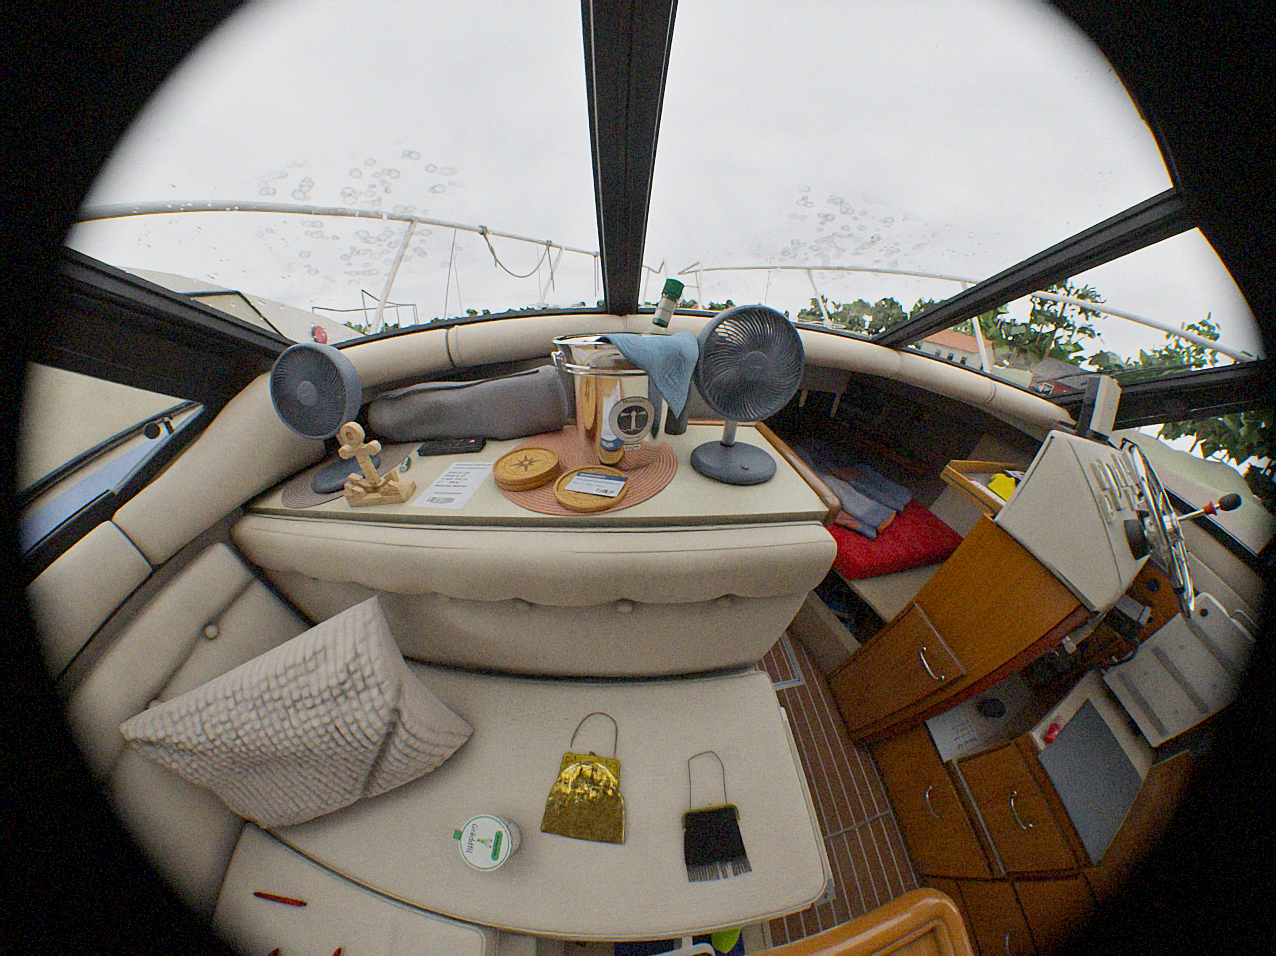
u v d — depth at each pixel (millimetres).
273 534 307
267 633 323
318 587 391
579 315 604
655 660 498
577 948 223
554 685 519
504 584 346
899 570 945
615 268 479
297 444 410
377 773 246
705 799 339
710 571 352
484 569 333
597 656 474
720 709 480
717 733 439
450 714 384
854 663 864
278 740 161
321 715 208
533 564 336
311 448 446
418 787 294
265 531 306
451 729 355
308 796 165
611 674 549
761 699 492
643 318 631
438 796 291
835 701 939
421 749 282
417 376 558
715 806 321
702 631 447
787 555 358
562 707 476
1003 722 457
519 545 344
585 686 524
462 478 456
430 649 473
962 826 288
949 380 636
